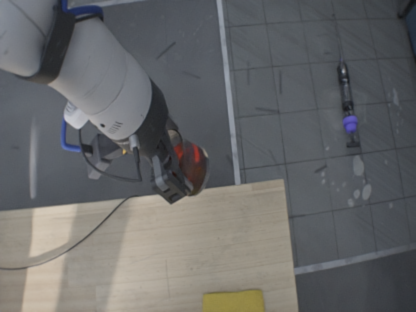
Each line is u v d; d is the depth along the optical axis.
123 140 0.408
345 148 1.719
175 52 1.822
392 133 1.745
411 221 1.637
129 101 0.373
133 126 0.395
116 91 0.356
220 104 1.759
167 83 1.781
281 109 1.760
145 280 0.734
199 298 0.728
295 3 1.908
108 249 0.747
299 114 1.755
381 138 1.735
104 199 1.640
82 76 0.318
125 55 0.368
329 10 1.905
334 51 1.844
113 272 0.736
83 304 0.719
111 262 0.741
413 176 1.691
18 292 0.719
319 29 1.873
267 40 1.849
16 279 0.725
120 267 0.739
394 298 1.550
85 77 0.321
